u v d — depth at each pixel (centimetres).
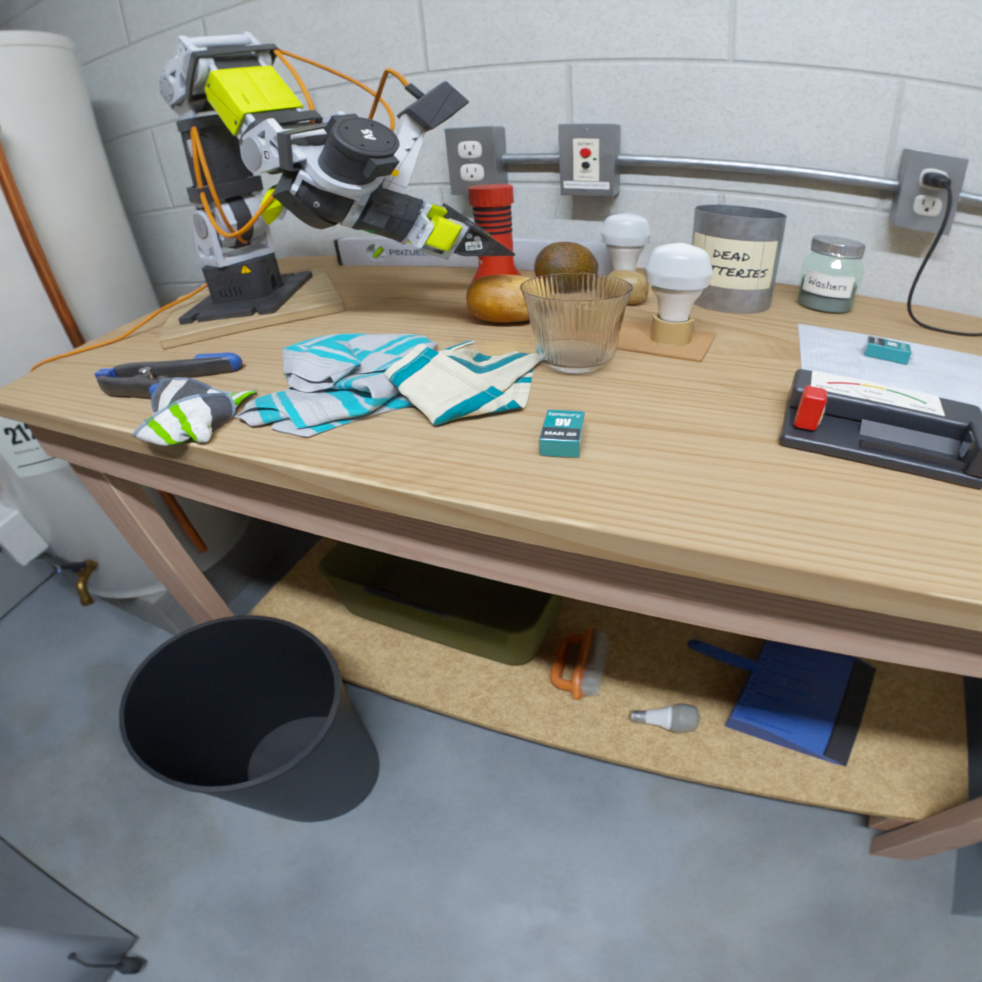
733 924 68.2
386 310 65.8
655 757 81.5
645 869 78.7
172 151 89.1
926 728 78.5
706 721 86.0
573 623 105.8
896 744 77.1
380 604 98.8
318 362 48.7
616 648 100.2
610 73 59.2
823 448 36.7
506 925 71.8
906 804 68.0
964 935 57.7
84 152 67.6
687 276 45.8
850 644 34.8
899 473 35.0
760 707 86.6
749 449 38.2
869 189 58.2
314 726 105.4
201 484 51.6
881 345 48.9
